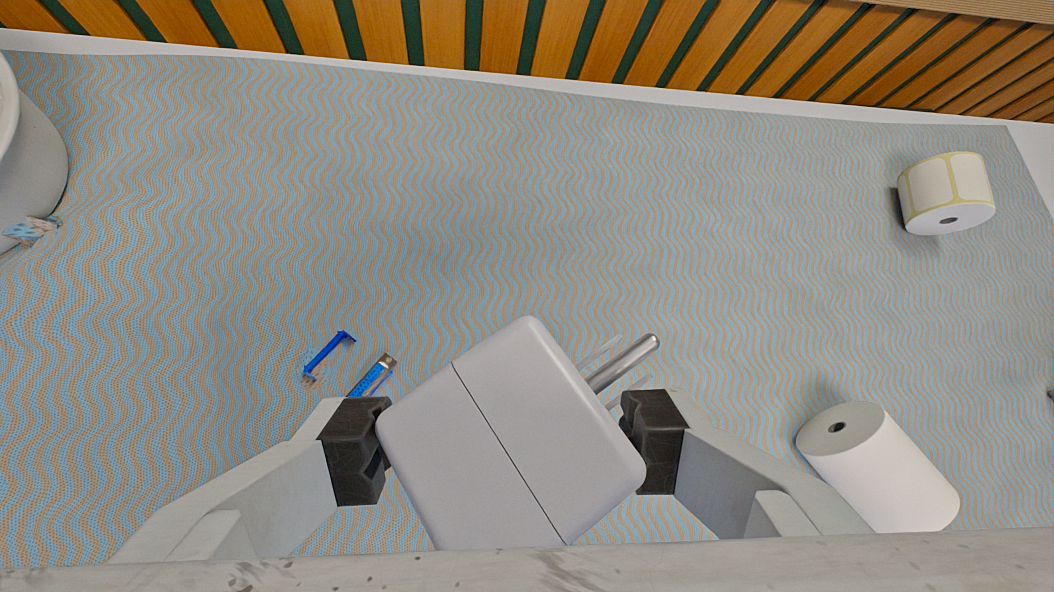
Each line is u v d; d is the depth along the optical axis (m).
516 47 0.510
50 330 0.277
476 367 0.082
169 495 0.269
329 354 0.310
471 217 0.368
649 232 0.398
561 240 0.378
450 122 0.393
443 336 0.332
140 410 0.280
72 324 0.282
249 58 0.373
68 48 0.346
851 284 0.426
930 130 0.522
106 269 0.293
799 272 0.418
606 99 0.438
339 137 0.367
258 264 0.321
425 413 0.080
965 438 0.396
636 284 0.379
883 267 0.441
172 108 0.346
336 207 0.347
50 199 0.296
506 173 0.388
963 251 0.470
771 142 0.464
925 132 0.519
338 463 0.080
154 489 0.268
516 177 0.389
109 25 0.429
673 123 0.445
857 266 0.434
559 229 0.381
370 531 0.284
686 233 0.406
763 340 0.387
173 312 0.301
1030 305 0.465
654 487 0.085
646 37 0.519
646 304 0.375
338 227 0.343
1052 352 0.450
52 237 0.290
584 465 0.075
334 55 0.493
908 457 0.297
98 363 0.283
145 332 0.294
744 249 0.413
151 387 0.285
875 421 0.308
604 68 0.557
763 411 0.365
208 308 0.305
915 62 0.612
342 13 0.451
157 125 0.339
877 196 0.470
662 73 0.586
